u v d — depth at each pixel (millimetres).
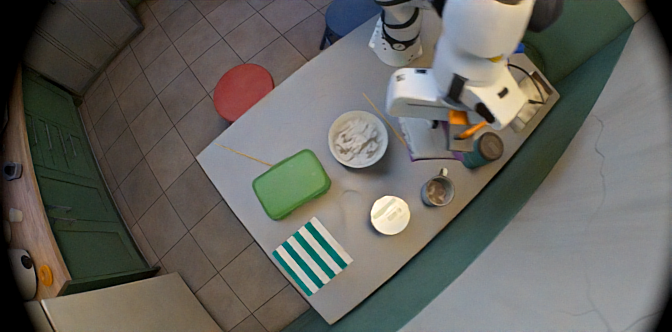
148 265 1593
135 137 1741
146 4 1931
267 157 961
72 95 1669
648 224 193
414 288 673
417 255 920
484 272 468
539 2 270
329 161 957
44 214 849
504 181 820
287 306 1579
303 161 881
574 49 1064
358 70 1004
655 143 255
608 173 340
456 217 942
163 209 1666
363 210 933
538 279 319
